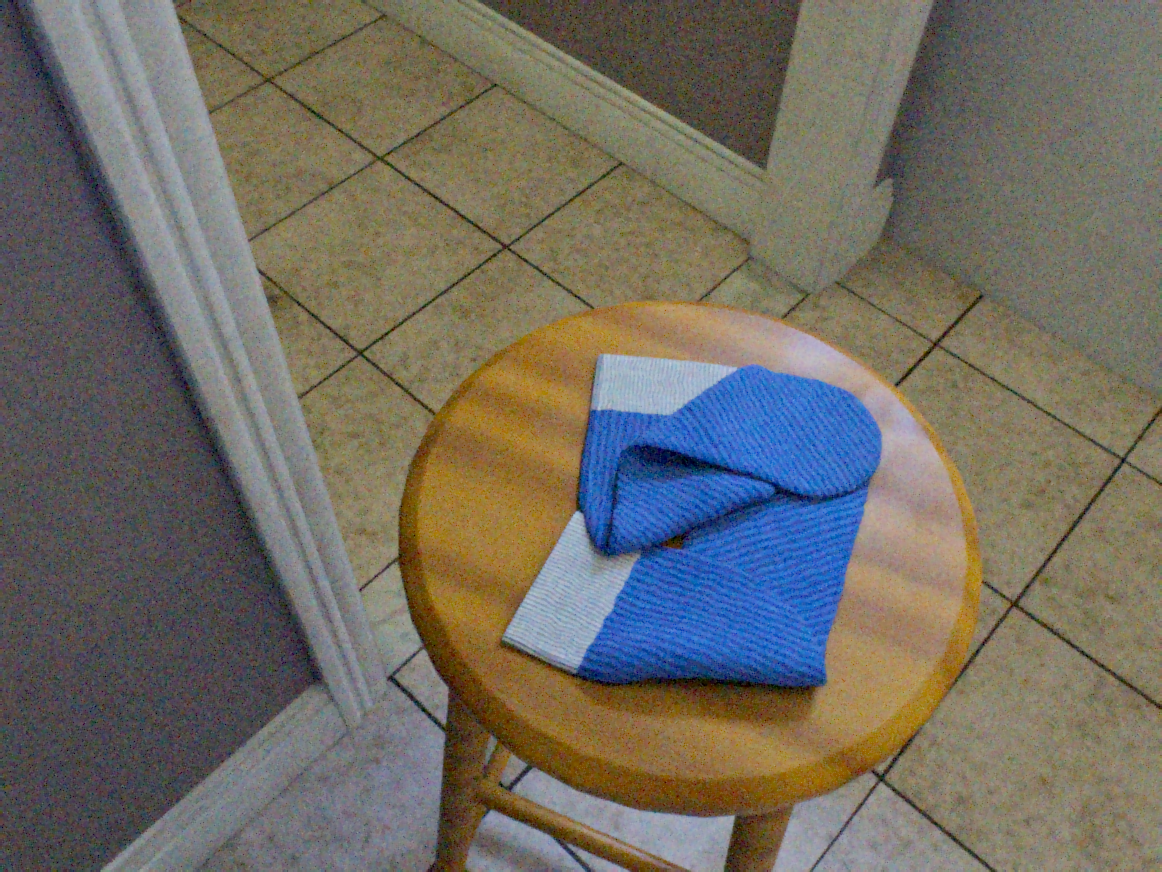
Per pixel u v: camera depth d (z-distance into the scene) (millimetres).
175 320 674
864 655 552
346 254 1731
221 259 684
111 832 1021
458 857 924
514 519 595
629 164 1858
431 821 1219
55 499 710
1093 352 1625
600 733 525
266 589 978
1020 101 1458
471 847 1203
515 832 1214
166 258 639
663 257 1741
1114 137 1397
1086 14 1326
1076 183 1474
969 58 1473
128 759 968
